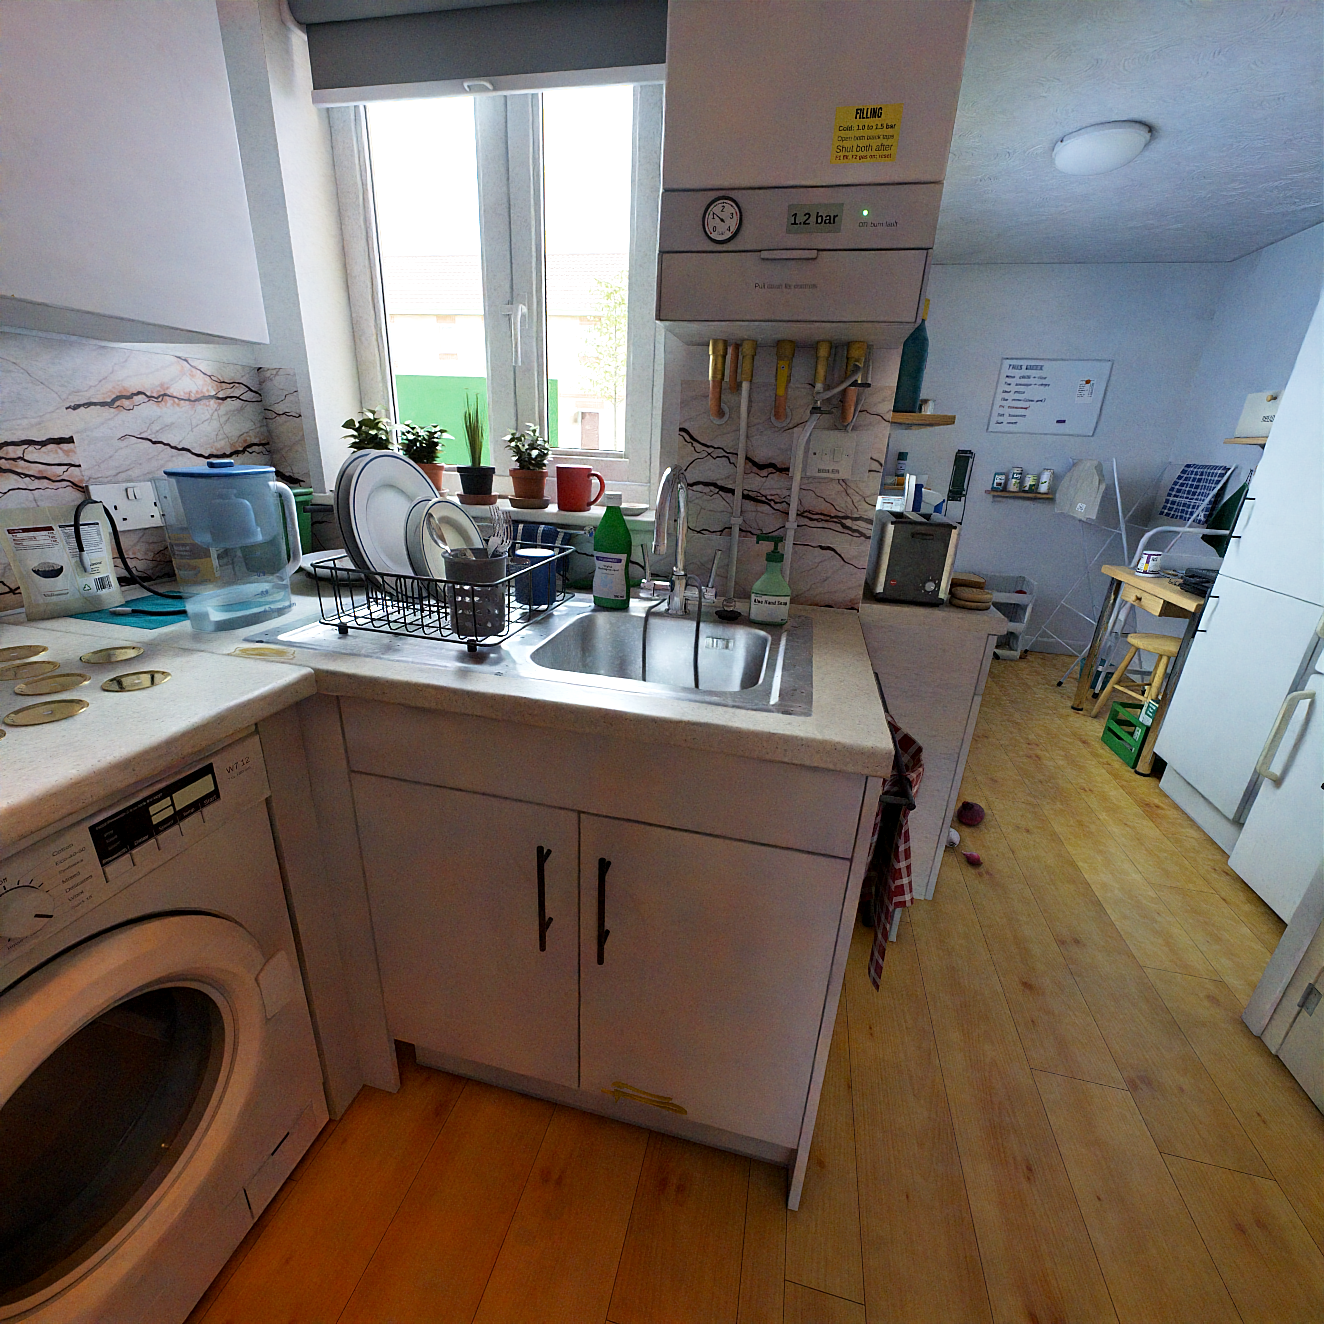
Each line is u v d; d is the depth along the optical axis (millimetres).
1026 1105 1235
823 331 962
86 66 756
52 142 732
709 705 795
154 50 826
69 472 1068
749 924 870
